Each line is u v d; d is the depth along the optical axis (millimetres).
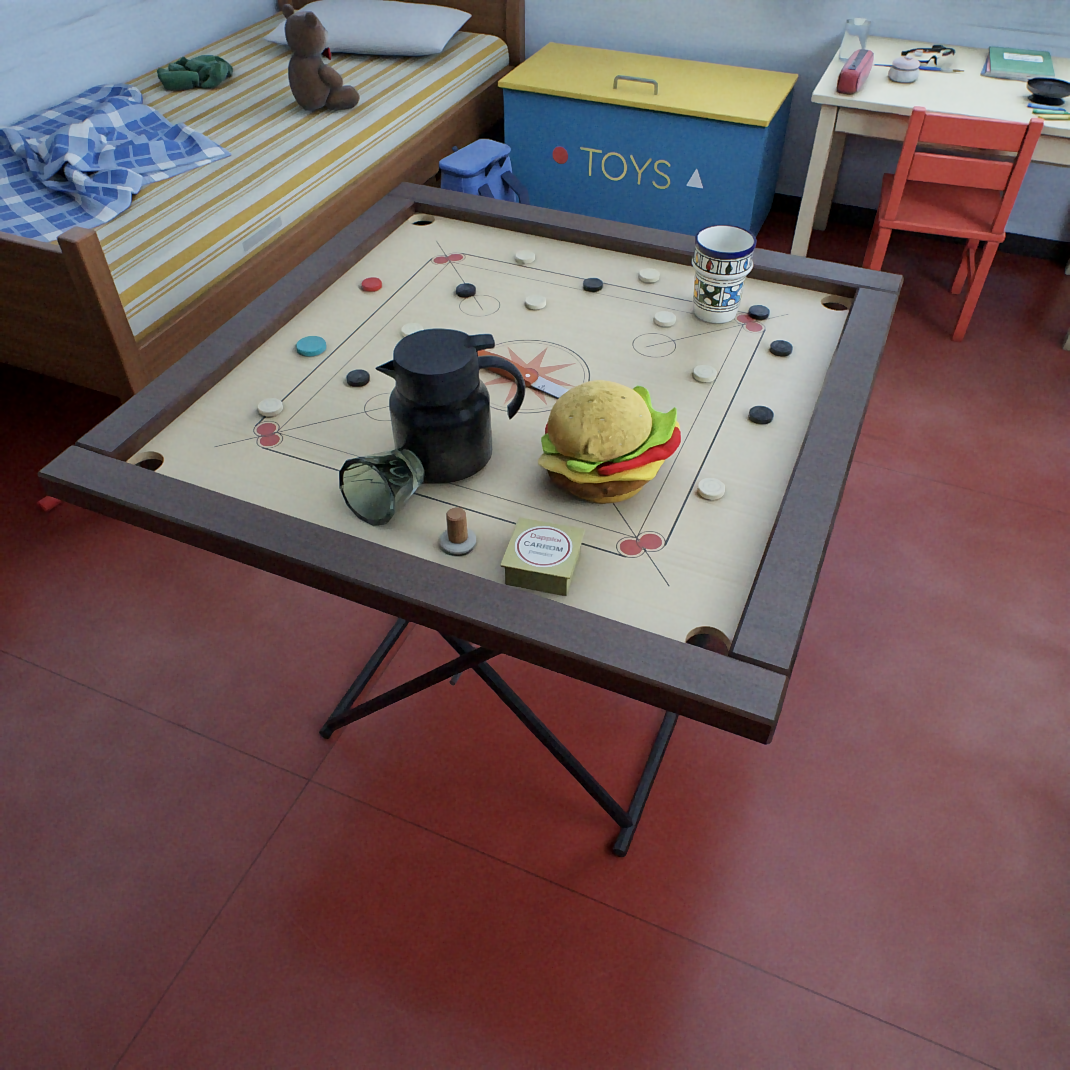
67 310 1739
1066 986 1284
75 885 1396
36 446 2160
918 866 1410
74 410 2261
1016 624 1754
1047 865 1410
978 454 2120
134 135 2296
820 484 1024
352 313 1331
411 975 1299
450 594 909
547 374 1218
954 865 1411
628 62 2746
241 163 2195
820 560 941
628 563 968
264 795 1503
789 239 2883
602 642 864
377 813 1479
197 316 1933
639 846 1436
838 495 1011
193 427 1140
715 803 1488
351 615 1780
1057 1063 1214
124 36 2667
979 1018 1254
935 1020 1253
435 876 1403
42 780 1525
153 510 999
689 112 2476
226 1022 1256
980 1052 1224
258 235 2075
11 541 1932
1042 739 1571
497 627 879
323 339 1267
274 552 953
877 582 1834
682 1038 1239
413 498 1043
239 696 1645
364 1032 1246
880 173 2813
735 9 2680
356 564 939
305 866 1415
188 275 1905
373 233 1465
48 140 2131
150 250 1879
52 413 2252
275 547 957
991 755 1549
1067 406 2250
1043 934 1335
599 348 1262
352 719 1513
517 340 1278
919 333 2490
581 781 1397
